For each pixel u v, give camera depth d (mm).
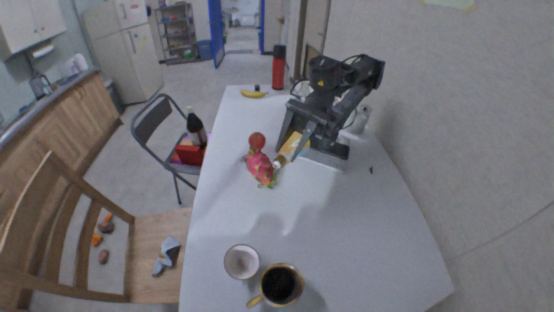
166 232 633
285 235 410
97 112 1424
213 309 271
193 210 443
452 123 358
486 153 252
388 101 657
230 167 563
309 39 1899
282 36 3566
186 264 336
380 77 520
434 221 411
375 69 482
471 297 203
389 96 646
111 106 1650
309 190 511
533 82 111
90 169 1331
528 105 132
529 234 112
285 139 385
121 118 2033
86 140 1274
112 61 1739
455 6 248
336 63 318
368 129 753
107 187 1213
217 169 554
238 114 789
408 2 414
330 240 399
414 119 518
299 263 358
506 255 153
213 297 290
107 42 1531
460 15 245
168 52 3800
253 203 473
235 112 801
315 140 642
